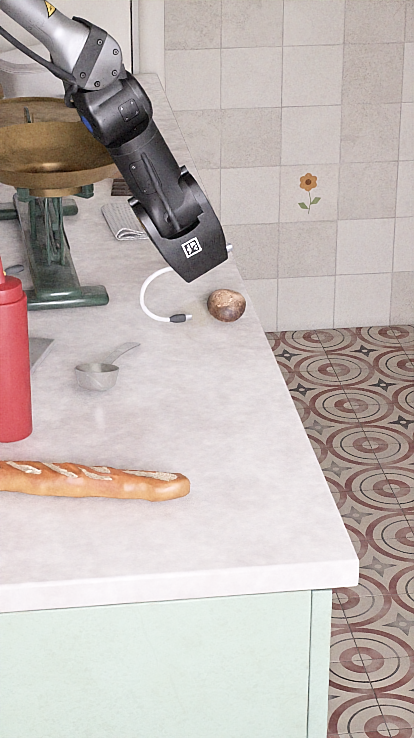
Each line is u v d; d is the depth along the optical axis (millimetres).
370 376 3942
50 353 1955
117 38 3175
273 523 1590
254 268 4102
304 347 4098
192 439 1751
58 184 1946
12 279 1701
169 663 1548
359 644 2919
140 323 2037
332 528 1581
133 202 1957
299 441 1747
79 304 2076
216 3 3803
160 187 1890
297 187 4025
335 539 1563
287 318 4174
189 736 1588
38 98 2397
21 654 1521
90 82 1816
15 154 2083
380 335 4166
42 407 1822
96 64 1809
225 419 1795
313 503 1626
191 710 1575
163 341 1987
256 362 1931
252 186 4008
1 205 2394
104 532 1575
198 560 1528
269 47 3865
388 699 2771
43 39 1796
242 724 1591
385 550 3211
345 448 3603
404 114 3982
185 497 1637
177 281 2165
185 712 1575
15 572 1509
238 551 1543
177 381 1883
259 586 1525
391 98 3960
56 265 2136
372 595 3065
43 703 1548
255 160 3980
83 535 1569
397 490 3431
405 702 2764
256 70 3884
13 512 1610
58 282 2082
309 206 4051
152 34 3180
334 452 3586
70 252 2263
